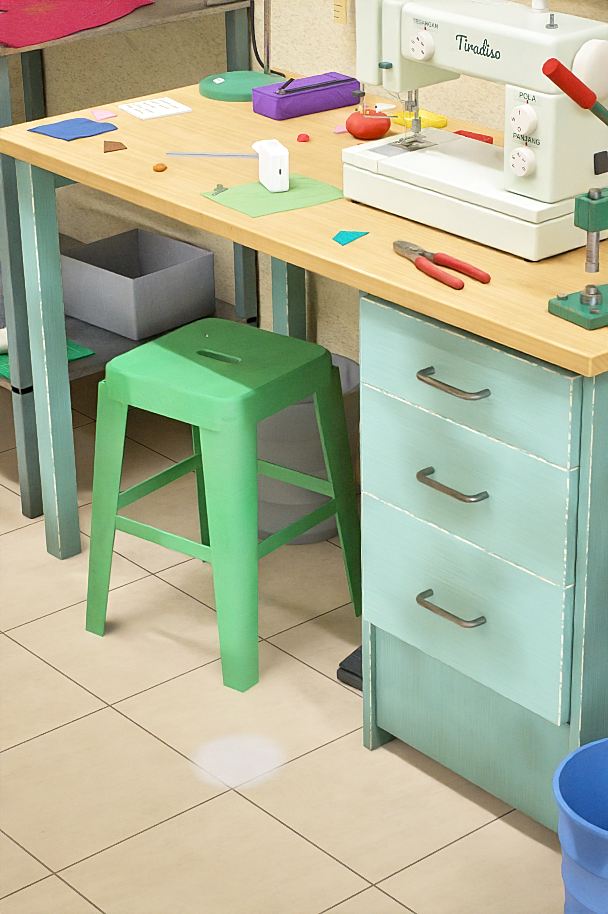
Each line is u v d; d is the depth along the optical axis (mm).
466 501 2623
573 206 2696
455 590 2741
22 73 4280
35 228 3339
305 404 3484
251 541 3135
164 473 3396
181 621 3389
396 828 2852
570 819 2423
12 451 4008
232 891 2730
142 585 3504
